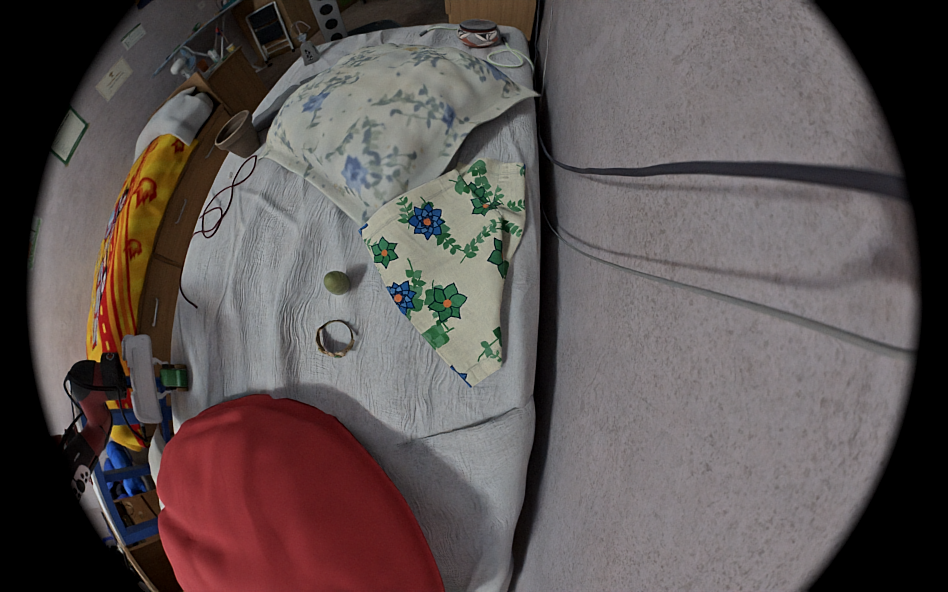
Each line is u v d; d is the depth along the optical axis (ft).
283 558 0.366
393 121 1.001
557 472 1.142
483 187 1.274
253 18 2.440
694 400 0.419
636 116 0.676
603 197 1.015
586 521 0.702
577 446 0.996
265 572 0.286
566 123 1.504
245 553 0.305
